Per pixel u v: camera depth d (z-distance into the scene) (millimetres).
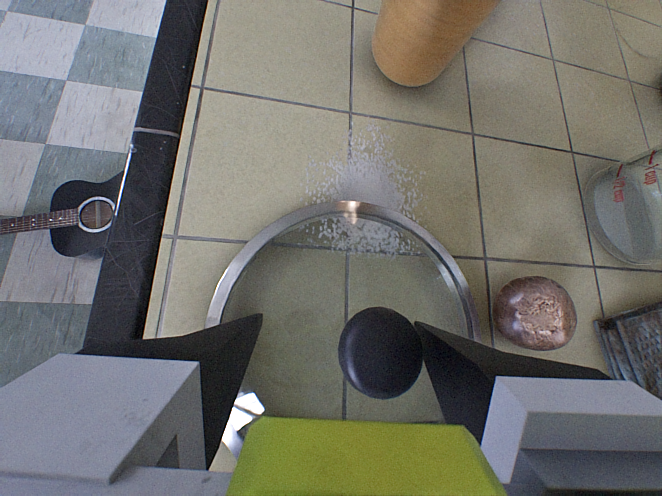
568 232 210
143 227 147
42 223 834
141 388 55
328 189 176
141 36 1144
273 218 164
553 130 233
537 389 61
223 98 175
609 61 274
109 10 1141
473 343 94
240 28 190
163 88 167
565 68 256
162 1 1203
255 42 190
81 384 55
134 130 158
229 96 176
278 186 169
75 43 1078
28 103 990
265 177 169
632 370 181
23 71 1012
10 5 1058
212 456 75
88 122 1020
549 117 235
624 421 55
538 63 249
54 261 898
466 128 212
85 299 892
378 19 177
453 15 142
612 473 51
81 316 880
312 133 183
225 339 84
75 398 51
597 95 257
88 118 1024
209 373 70
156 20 1176
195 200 157
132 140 156
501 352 85
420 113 205
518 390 60
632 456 55
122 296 137
